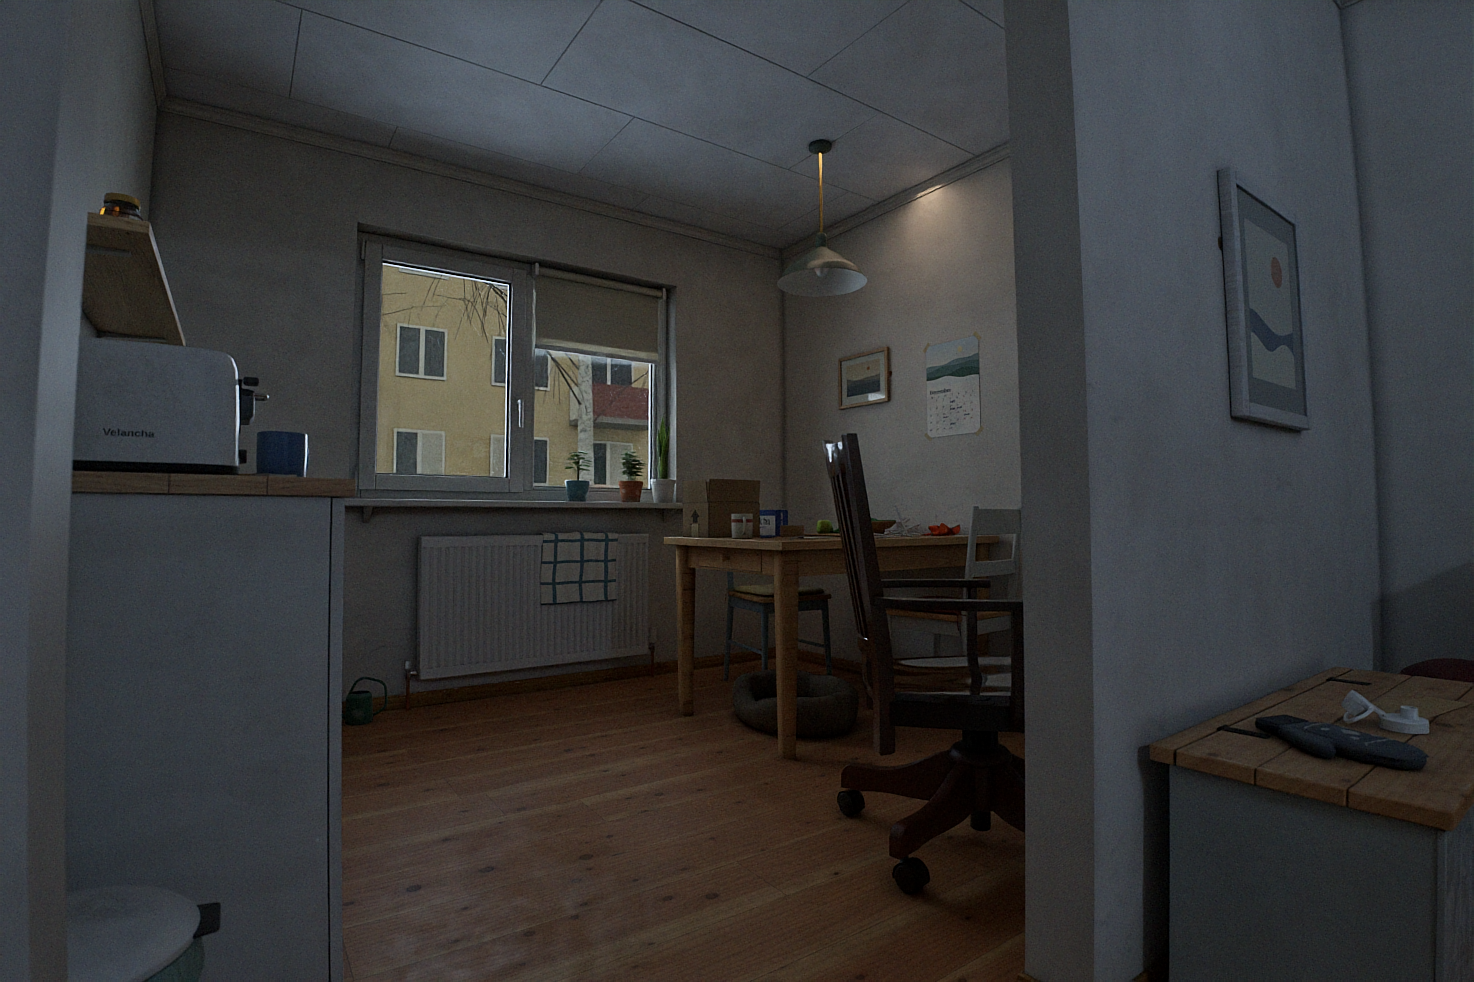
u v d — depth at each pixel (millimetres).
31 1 428
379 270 3190
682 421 3967
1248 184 1497
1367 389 2037
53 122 435
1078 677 1114
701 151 3196
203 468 1032
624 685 3536
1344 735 1065
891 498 3643
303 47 2420
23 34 426
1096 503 1119
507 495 3500
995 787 1738
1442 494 1927
